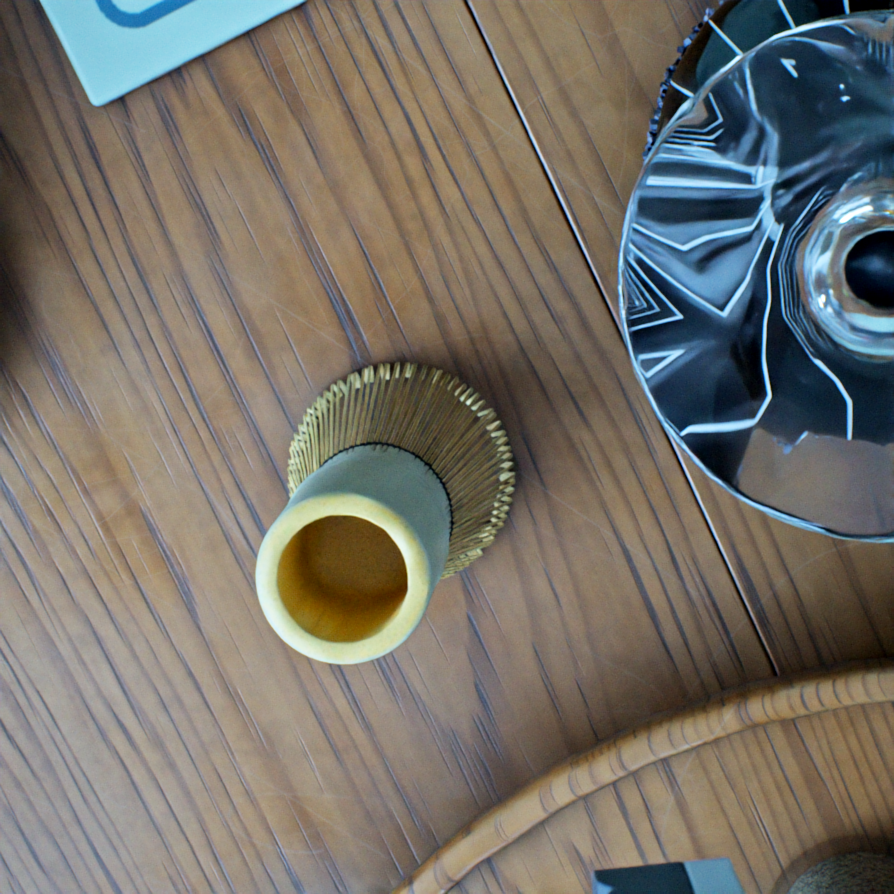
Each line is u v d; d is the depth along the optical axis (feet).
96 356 1.518
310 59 1.469
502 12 1.452
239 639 1.544
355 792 1.556
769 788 1.393
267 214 1.490
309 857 1.568
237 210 1.491
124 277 1.507
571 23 1.449
